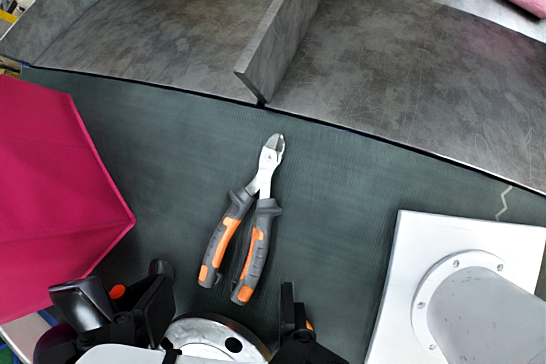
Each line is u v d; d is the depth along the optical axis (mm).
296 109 309
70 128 353
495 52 337
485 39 354
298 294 293
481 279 189
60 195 260
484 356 123
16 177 219
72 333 271
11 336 327
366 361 259
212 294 321
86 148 362
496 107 286
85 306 193
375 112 297
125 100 365
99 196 317
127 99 364
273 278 301
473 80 310
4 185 201
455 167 252
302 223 295
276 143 300
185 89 345
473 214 245
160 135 346
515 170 243
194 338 259
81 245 277
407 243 251
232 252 315
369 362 254
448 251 239
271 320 300
